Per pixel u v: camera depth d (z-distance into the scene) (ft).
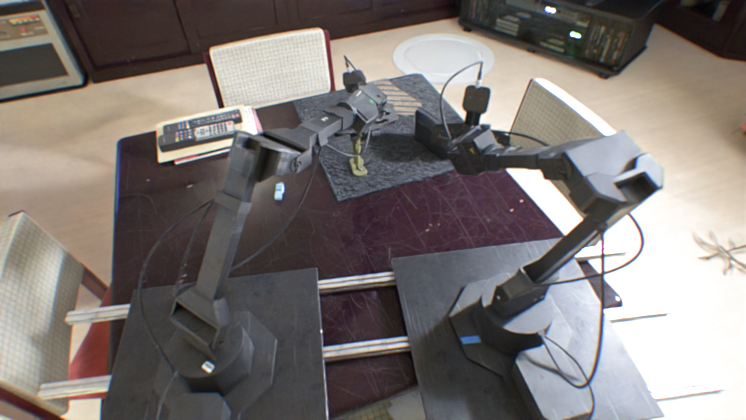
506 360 2.668
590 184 1.650
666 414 4.333
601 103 7.956
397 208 3.726
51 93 8.839
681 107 7.784
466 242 3.449
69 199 6.751
